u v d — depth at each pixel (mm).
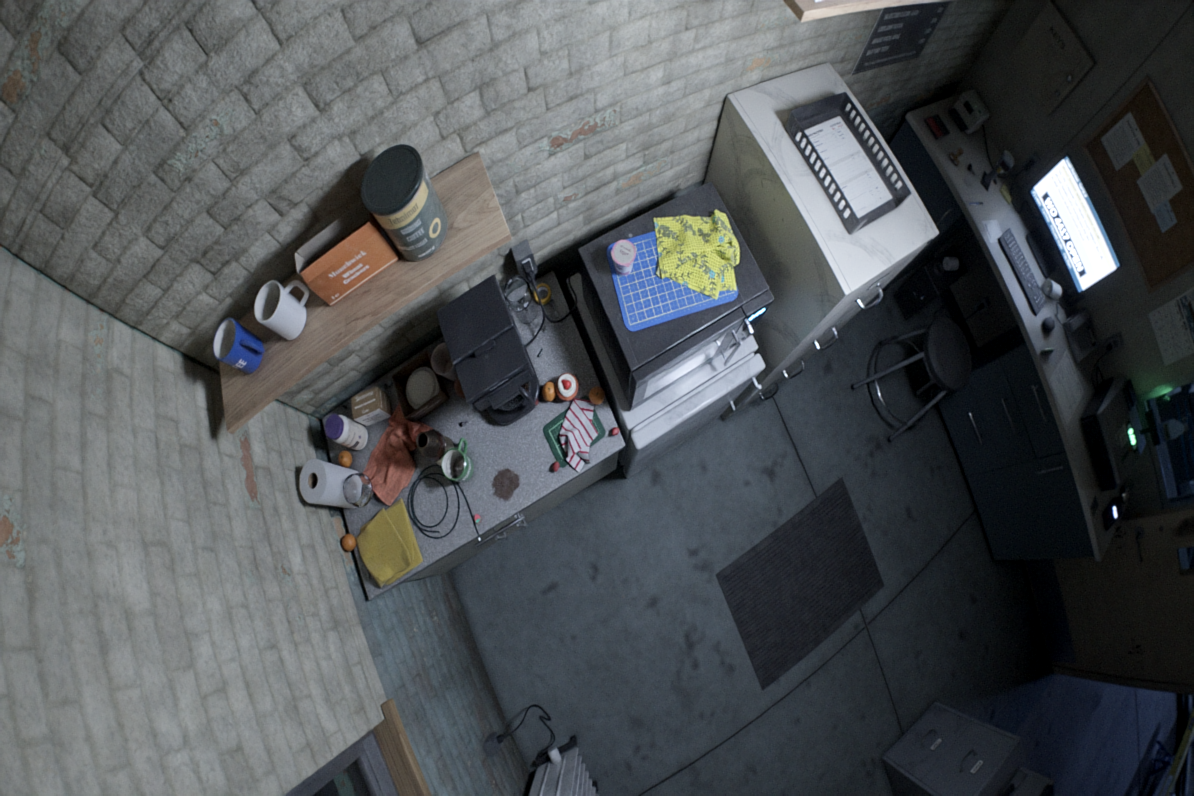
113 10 244
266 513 953
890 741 1934
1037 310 1456
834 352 2384
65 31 196
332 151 694
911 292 2288
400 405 1322
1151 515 1100
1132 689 1800
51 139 264
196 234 606
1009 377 1648
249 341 738
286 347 818
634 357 1176
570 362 1426
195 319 741
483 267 1284
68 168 319
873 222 1068
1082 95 1065
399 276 846
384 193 702
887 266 1041
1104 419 1230
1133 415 1173
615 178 1265
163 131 428
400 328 1285
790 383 2347
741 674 2046
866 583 2115
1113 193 1080
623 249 1162
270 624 818
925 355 1776
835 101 1110
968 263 2160
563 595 2133
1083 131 1134
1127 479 1299
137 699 399
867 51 1221
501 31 698
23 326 312
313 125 627
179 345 756
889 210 1073
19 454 281
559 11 720
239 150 559
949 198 1670
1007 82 1439
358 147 726
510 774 1740
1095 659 1518
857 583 2120
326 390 1299
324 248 771
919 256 2023
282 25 460
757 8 912
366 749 1060
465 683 1752
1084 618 1608
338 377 1284
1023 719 1885
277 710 727
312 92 579
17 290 298
